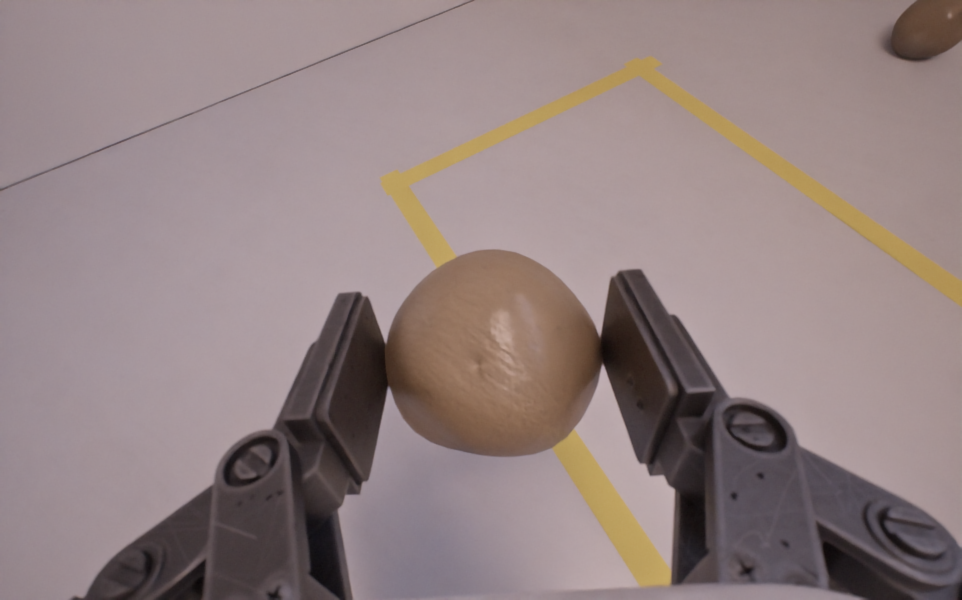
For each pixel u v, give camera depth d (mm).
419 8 530
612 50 476
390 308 335
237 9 435
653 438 78
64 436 306
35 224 420
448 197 388
